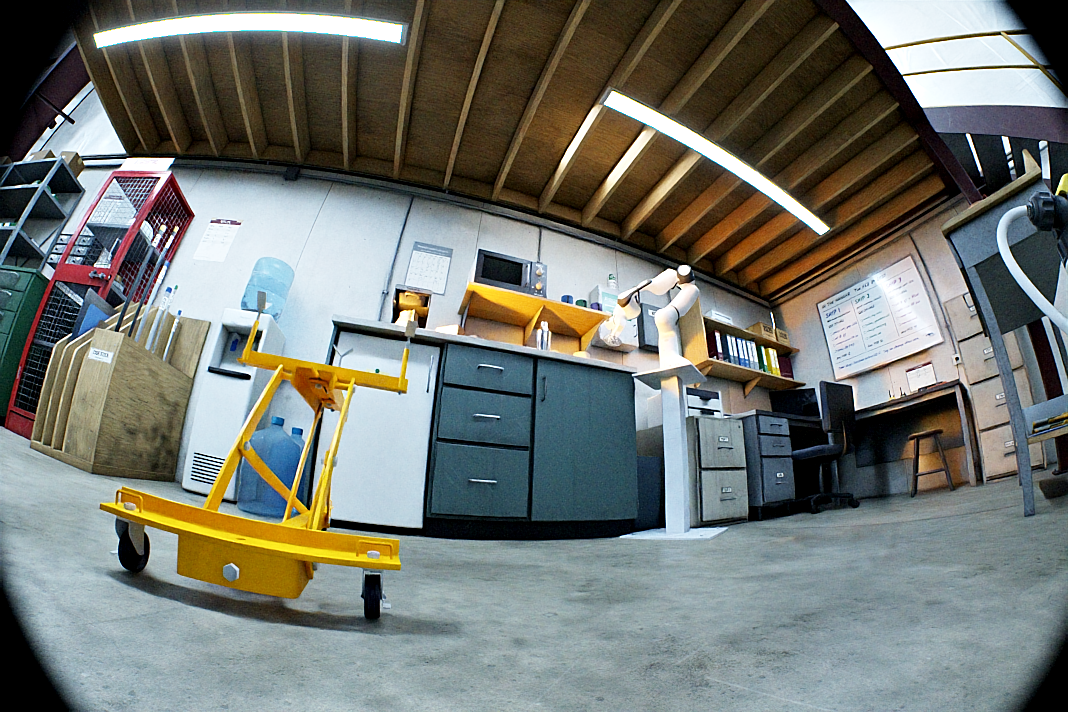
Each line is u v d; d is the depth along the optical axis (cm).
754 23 132.3
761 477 206.5
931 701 11.5
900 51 201.8
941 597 28.1
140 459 106.1
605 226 313.2
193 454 122.7
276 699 18.1
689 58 164.5
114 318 107.2
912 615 27.4
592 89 194.6
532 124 223.3
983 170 128.0
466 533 149.7
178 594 28.6
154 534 46.7
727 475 202.9
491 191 276.4
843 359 294.1
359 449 140.2
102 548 27.9
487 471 155.4
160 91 120.5
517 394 177.6
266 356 84.2
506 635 44.1
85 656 8.5
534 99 187.2
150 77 105.3
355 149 231.0
